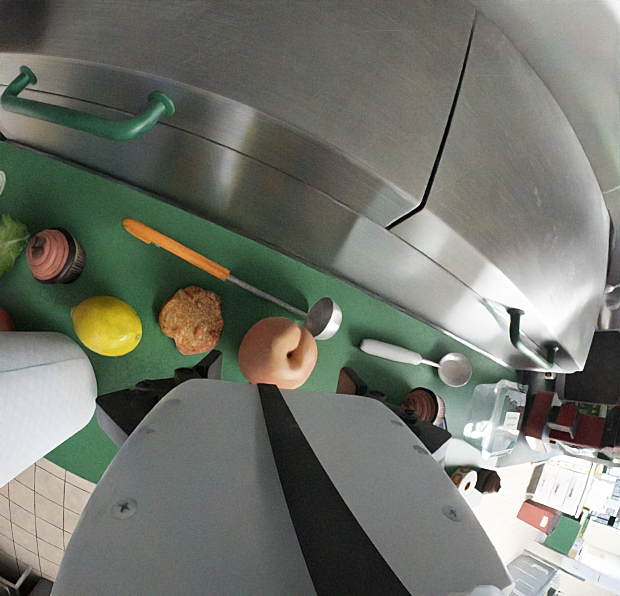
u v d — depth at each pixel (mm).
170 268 241
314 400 92
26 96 87
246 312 268
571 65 155
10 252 154
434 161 150
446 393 371
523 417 490
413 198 150
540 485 2028
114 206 219
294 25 107
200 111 120
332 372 298
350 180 153
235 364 257
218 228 265
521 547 2321
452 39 140
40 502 557
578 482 1573
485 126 161
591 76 145
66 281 183
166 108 115
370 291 347
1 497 428
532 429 444
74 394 152
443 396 367
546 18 115
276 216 233
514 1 121
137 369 217
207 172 188
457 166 156
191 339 235
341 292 314
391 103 135
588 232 255
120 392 85
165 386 101
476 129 158
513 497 2027
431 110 144
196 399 74
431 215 157
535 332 259
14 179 156
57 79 80
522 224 188
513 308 228
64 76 79
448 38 139
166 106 114
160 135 147
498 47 158
